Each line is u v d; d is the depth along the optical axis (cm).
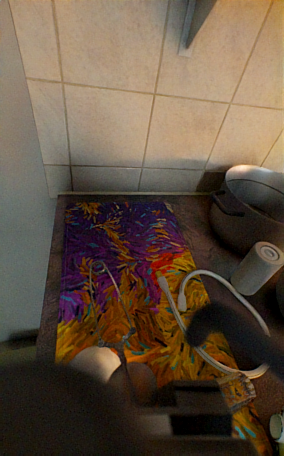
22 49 29.9
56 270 34.6
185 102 39.0
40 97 34.3
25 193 46.4
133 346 28.4
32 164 42.0
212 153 48.2
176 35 31.9
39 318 92.3
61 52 30.8
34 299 79.9
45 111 35.8
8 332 96.4
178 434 9.6
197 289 35.9
